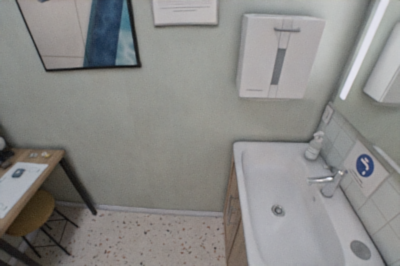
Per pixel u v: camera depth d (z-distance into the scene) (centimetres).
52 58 84.5
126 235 150.1
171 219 161.0
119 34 77.0
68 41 79.4
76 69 87.5
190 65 85.0
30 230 106.0
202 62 83.8
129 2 69.4
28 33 78.7
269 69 71.3
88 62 85.1
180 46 80.1
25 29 77.7
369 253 58.7
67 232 151.2
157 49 81.4
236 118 100.7
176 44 79.7
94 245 143.3
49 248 140.5
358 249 59.9
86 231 152.2
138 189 145.3
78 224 157.0
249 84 75.7
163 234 150.7
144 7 71.3
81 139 117.2
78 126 110.8
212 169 126.0
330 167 68.4
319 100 90.6
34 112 106.3
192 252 139.4
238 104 95.6
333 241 66.2
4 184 98.0
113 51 81.6
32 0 69.5
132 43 79.1
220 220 159.2
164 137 111.9
